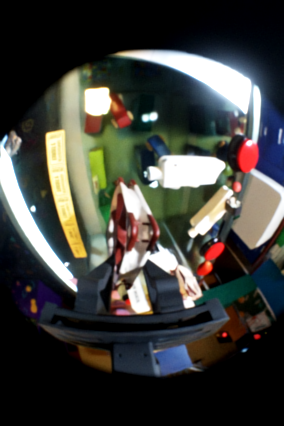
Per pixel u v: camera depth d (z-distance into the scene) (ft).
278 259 3.980
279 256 3.936
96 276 0.362
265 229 2.401
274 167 2.827
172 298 0.301
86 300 0.270
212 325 0.213
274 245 3.917
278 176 2.765
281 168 2.556
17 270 4.317
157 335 0.182
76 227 0.730
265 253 4.040
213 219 0.935
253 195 2.685
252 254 4.382
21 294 3.777
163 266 1.111
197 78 0.374
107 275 0.399
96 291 0.290
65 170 0.527
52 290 5.879
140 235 0.430
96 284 0.301
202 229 0.962
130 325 0.236
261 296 4.687
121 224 0.537
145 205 0.473
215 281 9.195
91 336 0.169
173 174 0.626
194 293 1.239
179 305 0.281
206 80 0.380
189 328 0.197
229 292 5.352
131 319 0.242
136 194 0.523
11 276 4.395
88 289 0.289
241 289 5.330
